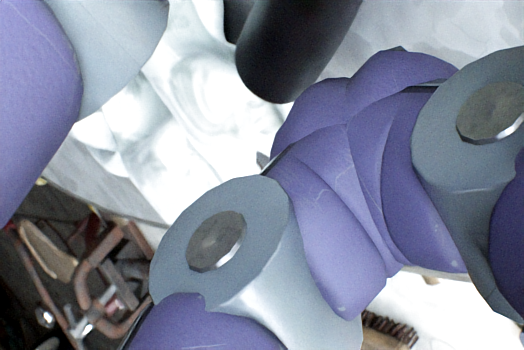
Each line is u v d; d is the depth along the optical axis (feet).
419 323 4.513
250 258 0.360
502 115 0.336
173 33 1.810
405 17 1.497
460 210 0.333
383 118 0.374
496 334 4.099
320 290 0.374
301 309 0.367
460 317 4.217
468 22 1.408
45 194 13.097
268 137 2.006
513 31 1.358
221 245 0.371
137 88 2.140
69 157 2.996
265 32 1.507
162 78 1.780
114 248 6.500
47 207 13.422
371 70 0.401
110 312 7.774
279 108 1.779
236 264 0.362
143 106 2.148
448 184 0.330
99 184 2.962
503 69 0.354
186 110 1.785
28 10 0.276
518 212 0.312
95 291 14.464
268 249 0.358
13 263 17.096
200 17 1.758
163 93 1.797
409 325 4.595
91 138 2.305
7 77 0.269
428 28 1.477
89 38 0.297
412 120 0.364
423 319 4.462
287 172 0.384
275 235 0.361
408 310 4.508
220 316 0.352
